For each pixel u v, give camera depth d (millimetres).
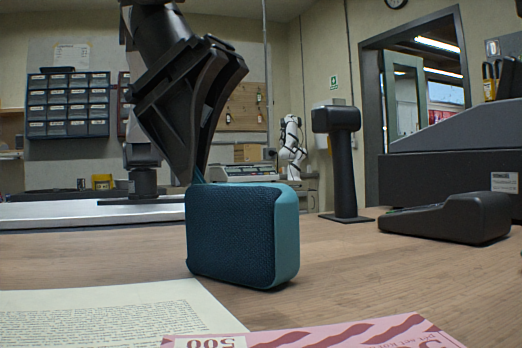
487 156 519
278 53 4594
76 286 292
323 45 3935
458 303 228
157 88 338
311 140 4268
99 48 2016
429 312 221
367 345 185
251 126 2380
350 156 639
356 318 225
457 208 397
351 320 223
